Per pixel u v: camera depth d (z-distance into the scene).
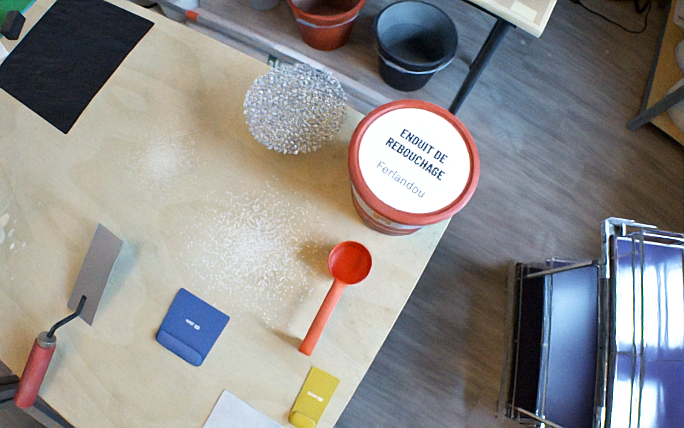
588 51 1.518
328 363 0.488
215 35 1.410
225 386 0.480
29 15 0.617
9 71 0.587
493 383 1.210
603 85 1.478
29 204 0.532
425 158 0.416
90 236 0.522
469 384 1.210
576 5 1.579
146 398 0.474
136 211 0.531
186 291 0.504
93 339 0.489
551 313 1.011
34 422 1.154
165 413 0.470
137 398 0.473
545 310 1.060
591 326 1.048
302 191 0.539
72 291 0.494
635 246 0.774
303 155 0.551
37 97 0.574
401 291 0.510
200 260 0.516
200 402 0.474
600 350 1.232
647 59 1.522
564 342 1.038
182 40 0.597
